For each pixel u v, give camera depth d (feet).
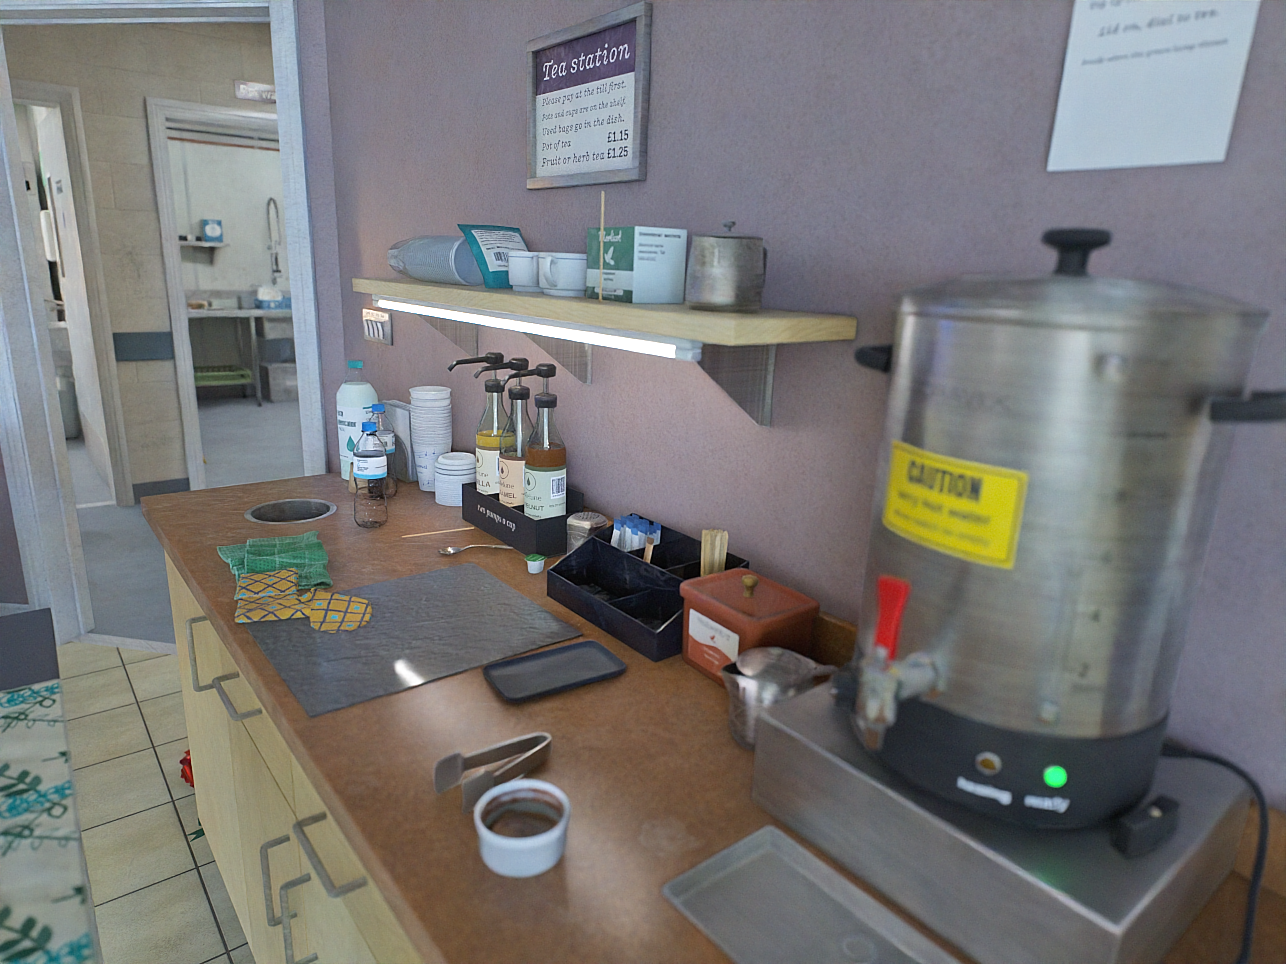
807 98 3.276
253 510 5.351
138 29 13.265
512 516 4.797
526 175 4.973
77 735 7.833
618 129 4.183
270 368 24.744
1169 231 2.354
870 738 1.943
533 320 3.886
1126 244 2.446
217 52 14.015
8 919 2.159
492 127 5.206
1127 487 1.767
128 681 8.832
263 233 25.148
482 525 5.124
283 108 7.398
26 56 12.485
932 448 1.965
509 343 5.418
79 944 2.091
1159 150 2.335
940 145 2.863
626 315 3.262
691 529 4.215
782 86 3.365
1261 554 2.288
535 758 2.757
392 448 5.641
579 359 4.674
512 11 4.844
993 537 1.880
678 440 4.198
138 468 14.728
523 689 3.248
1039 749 1.948
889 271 3.092
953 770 2.048
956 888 2.062
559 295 4.032
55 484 9.299
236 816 4.819
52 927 2.139
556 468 4.640
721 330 2.853
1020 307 1.739
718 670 3.334
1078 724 1.924
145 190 13.828
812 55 3.229
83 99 13.033
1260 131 2.159
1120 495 1.772
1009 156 2.681
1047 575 1.845
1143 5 2.317
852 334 3.225
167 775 7.296
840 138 3.181
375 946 2.833
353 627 3.706
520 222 5.101
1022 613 1.885
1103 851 1.990
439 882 2.246
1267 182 2.162
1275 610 2.280
